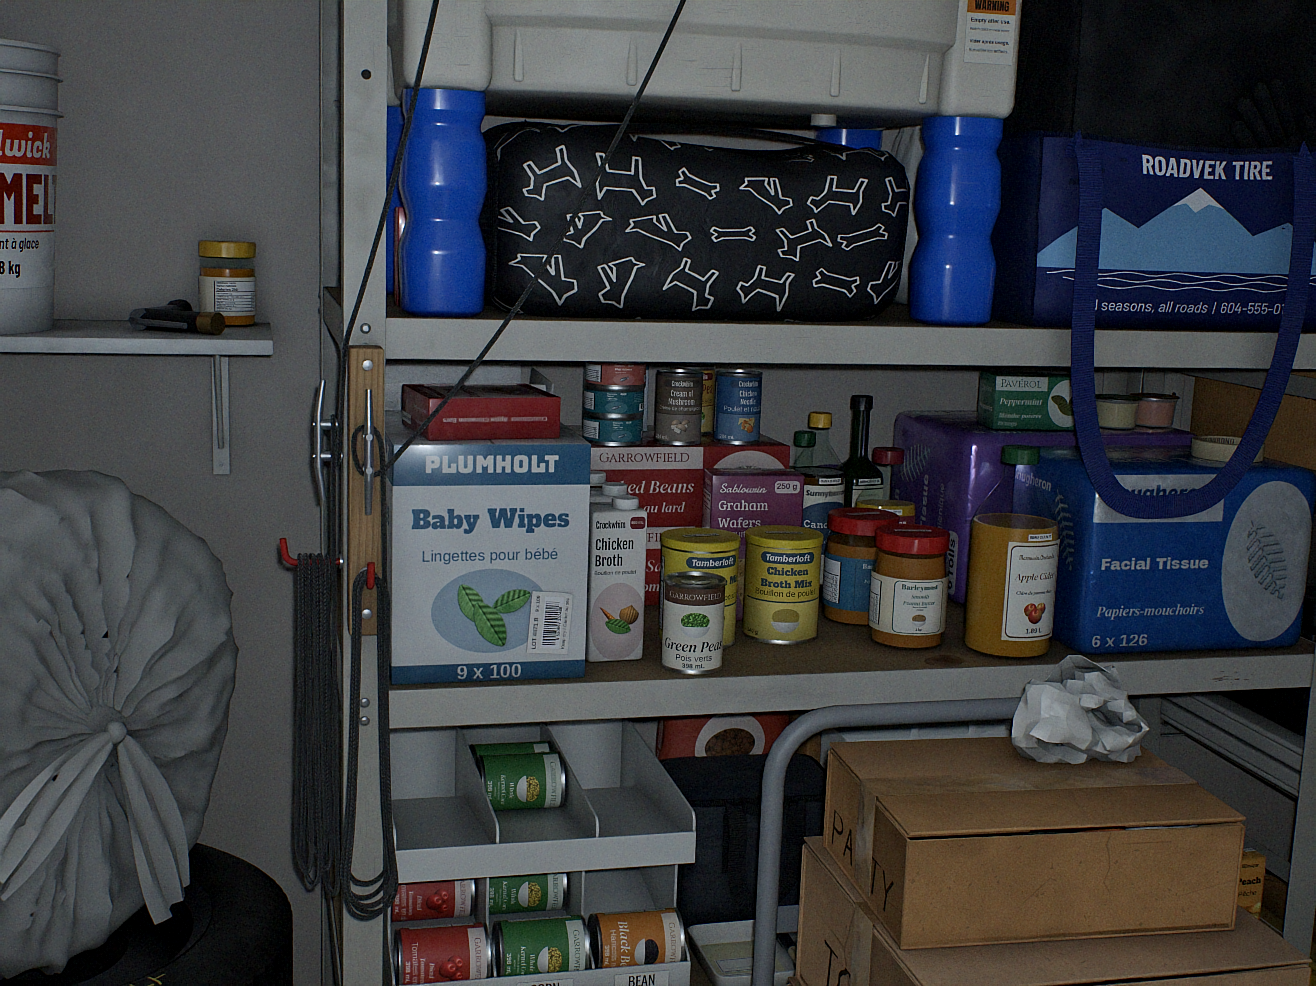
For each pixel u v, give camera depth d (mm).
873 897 1587
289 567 2469
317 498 2461
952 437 2335
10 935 1914
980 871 1504
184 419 2391
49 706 1959
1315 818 2196
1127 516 2060
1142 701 2679
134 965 2096
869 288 1957
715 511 2184
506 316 1853
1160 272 1996
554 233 1837
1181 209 1992
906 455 2487
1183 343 2018
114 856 2093
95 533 1995
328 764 1844
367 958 1896
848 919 1633
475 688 1872
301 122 2355
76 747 1945
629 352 1844
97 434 2365
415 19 1732
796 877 2204
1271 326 2068
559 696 1899
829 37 1804
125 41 2277
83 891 2047
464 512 1853
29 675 1907
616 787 2307
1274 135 2033
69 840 2010
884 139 2579
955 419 2430
